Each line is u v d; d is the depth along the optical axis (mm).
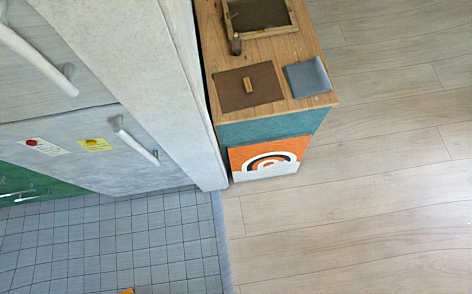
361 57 1938
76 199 1714
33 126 708
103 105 686
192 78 542
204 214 1634
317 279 1478
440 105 1776
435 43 1941
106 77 485
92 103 653
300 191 1645
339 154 1708
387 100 1812
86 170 1106
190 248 1574
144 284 1523
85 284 1539
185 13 791
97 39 398
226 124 1018
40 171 1034
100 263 1575
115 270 1557
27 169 1073
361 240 1530
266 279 1495
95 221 1662
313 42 1067
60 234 1645
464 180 1605
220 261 1540
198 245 1577
